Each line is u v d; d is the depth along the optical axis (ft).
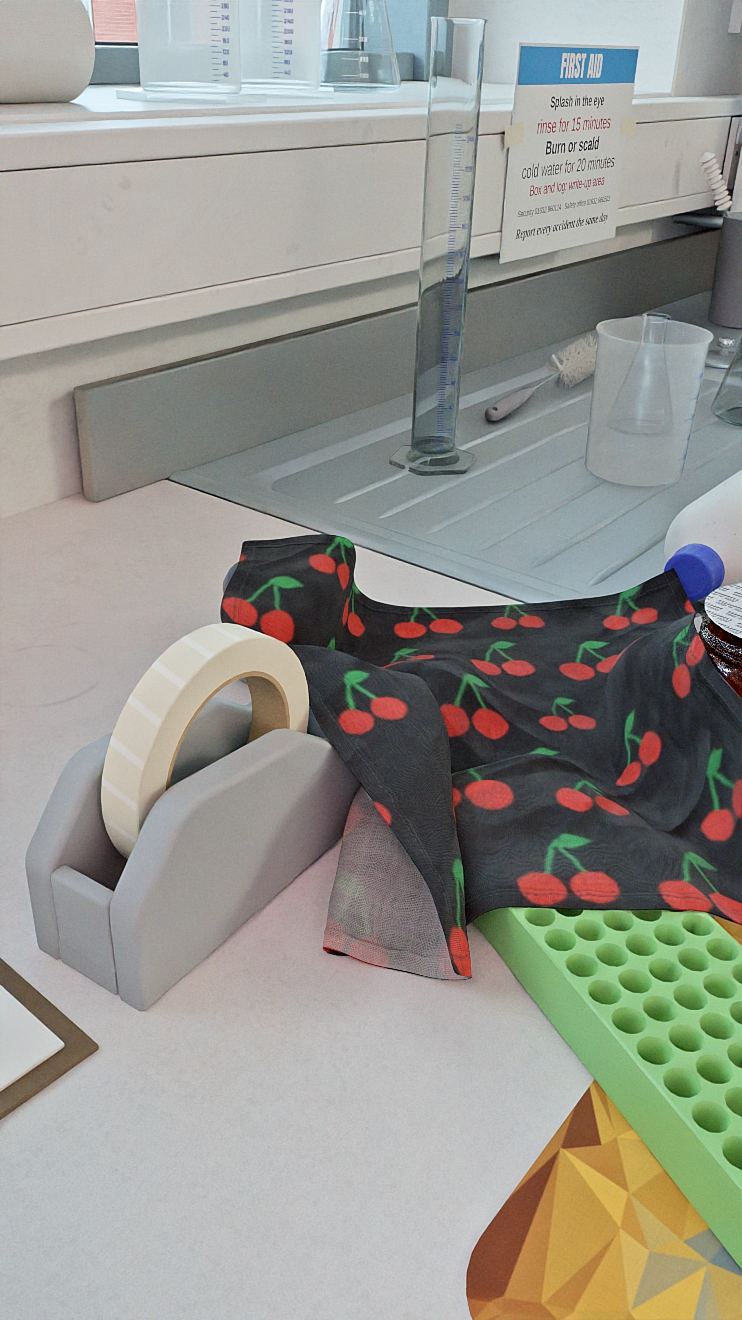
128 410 2.715
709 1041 1.180
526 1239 1.078
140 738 1.288
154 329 2.823
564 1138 1.179
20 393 2.569
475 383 3.771
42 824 1.337
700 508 2.253
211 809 1.301
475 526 2.710
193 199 2.540
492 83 5.037
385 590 2.351
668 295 5.001
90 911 1.294
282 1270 1.049
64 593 2.298
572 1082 1.248
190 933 1.345
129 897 1.257
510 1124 1.197
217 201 2.598
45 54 2.602
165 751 1.304
